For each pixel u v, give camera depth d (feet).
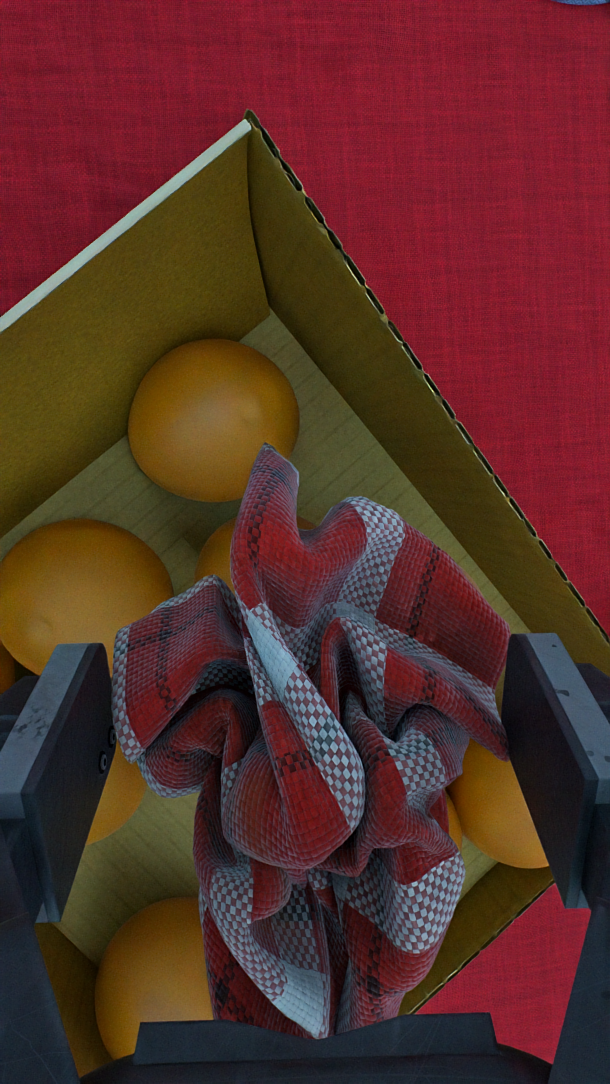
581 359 0.949
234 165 0.575
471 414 0.932
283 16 0.858
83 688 0.381
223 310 0.776
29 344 0.578
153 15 0.836
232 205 0.632
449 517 0.873
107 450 0.843
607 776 0.314
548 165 0.921
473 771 0.830
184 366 0.713
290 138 0.870
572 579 0.972
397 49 0.881
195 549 0.874
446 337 0.919
